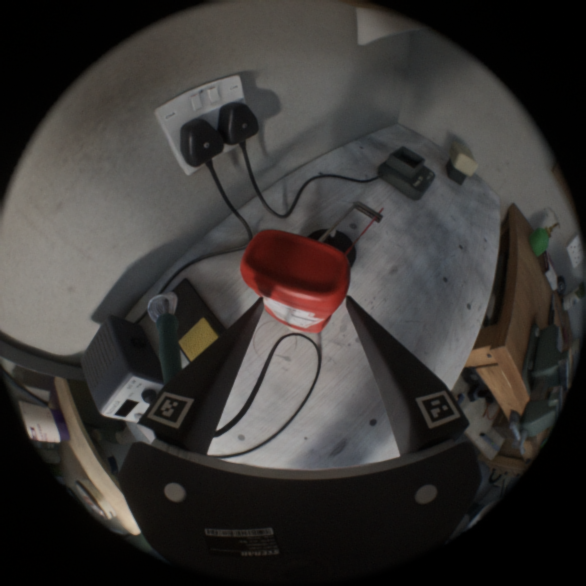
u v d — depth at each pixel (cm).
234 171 31.5
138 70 5.9
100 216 17.6
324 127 36.8
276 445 22.5
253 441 22.9
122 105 9.0
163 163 20.7
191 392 6.1
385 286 29.7
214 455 22.0
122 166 15.9
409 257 31.2
